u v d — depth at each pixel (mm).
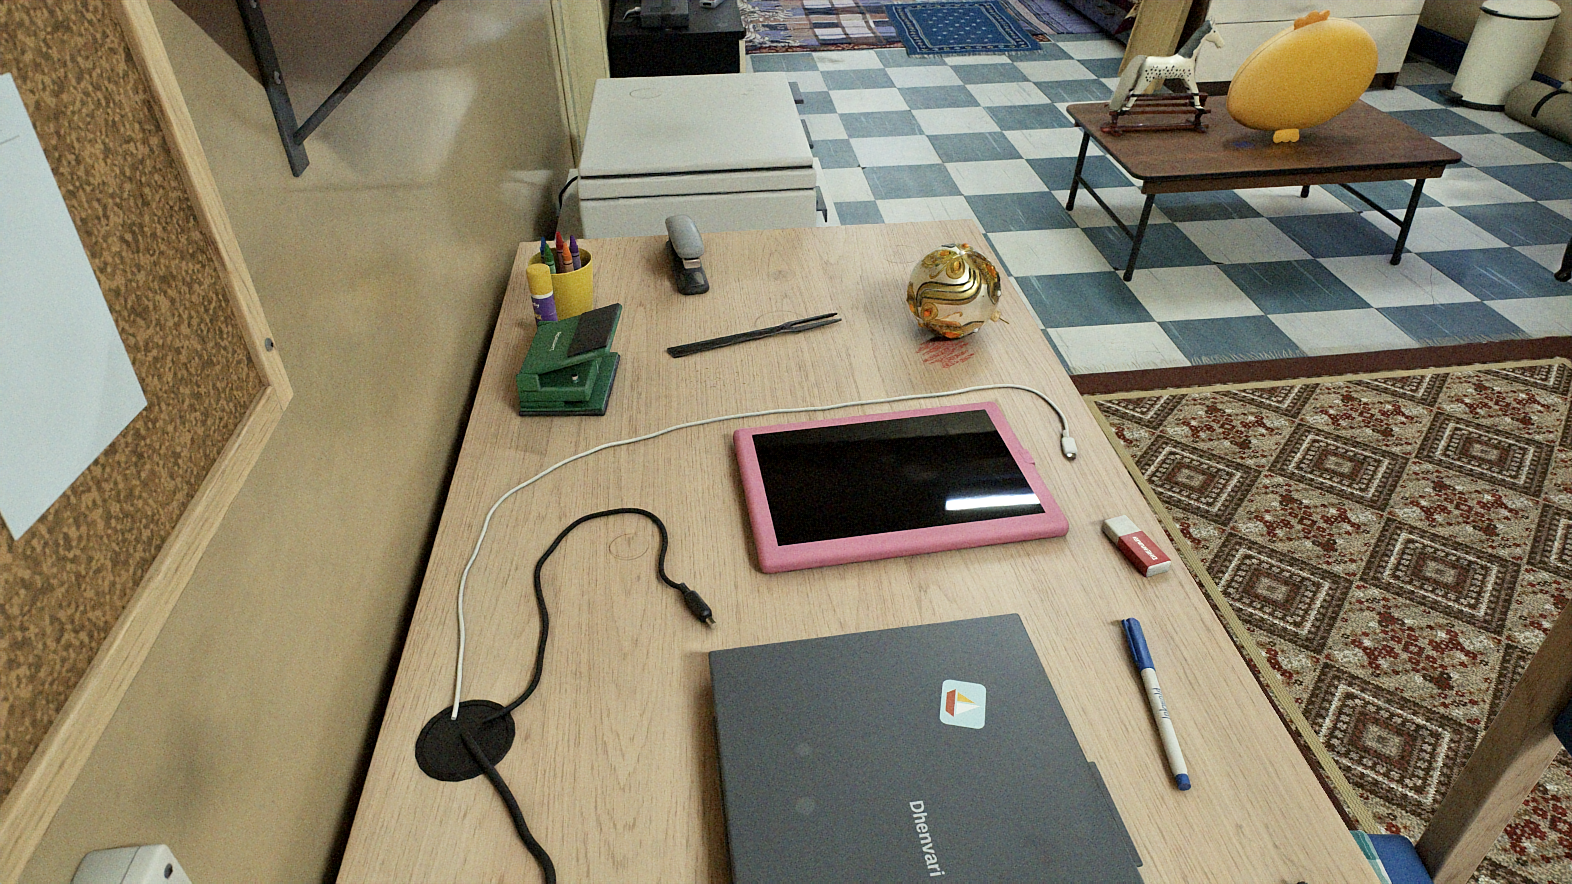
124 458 424
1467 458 2125
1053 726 646
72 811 396
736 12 3271
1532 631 1728
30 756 357
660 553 813
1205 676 709
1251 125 2731
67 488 386
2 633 348
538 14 1756
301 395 636
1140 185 3376
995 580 790
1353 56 2573
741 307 1161
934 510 834
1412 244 2976
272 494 586
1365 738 1552
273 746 567
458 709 692
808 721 651
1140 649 716
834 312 1149
